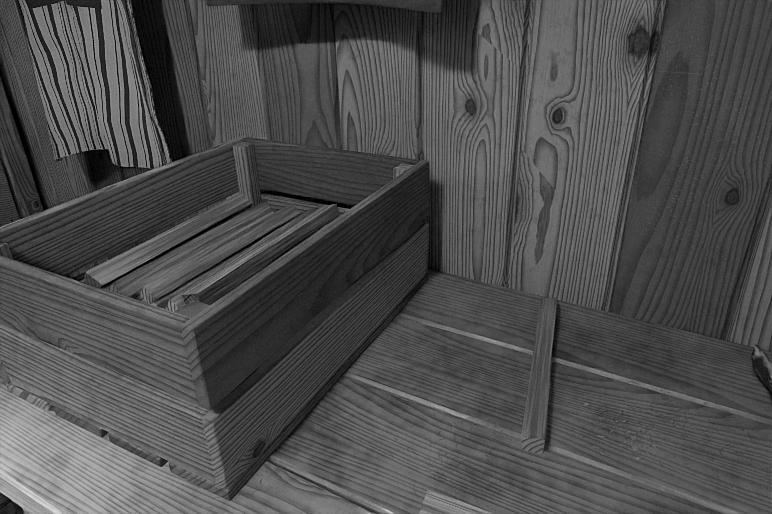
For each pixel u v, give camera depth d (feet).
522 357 2.010
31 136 3.948
